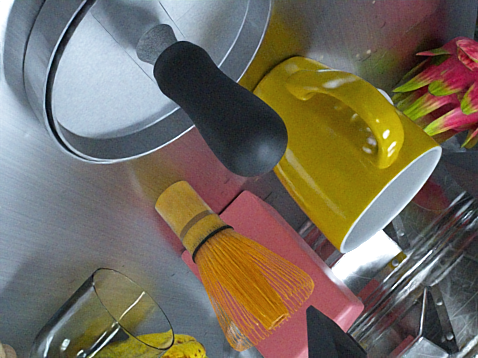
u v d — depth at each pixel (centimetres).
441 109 52.4
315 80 31.3
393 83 53.1
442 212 59.8
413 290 57.9
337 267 57.9
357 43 42.1
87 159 27.0
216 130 22.7
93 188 32.5
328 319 12.2
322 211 33.4
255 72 35.5
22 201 28.8
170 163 36.4
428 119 56.1
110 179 33.1
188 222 37.2
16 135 25.2
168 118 31.0
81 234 35.1
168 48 24.5
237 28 29.7
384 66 48.7
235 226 46.3
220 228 36.7
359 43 42.3
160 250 44.5
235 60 30.6
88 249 36.9
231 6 28.0
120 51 25.1
